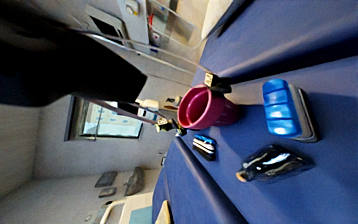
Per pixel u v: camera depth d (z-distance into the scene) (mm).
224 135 206
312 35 122
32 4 893
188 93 217
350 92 86
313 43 124
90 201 1241
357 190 72
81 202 1211
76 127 1422
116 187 1437
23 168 1220
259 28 199
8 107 937
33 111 1146
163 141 1978
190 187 266
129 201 605
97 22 848
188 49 1108
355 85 84
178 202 302
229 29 309
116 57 58
